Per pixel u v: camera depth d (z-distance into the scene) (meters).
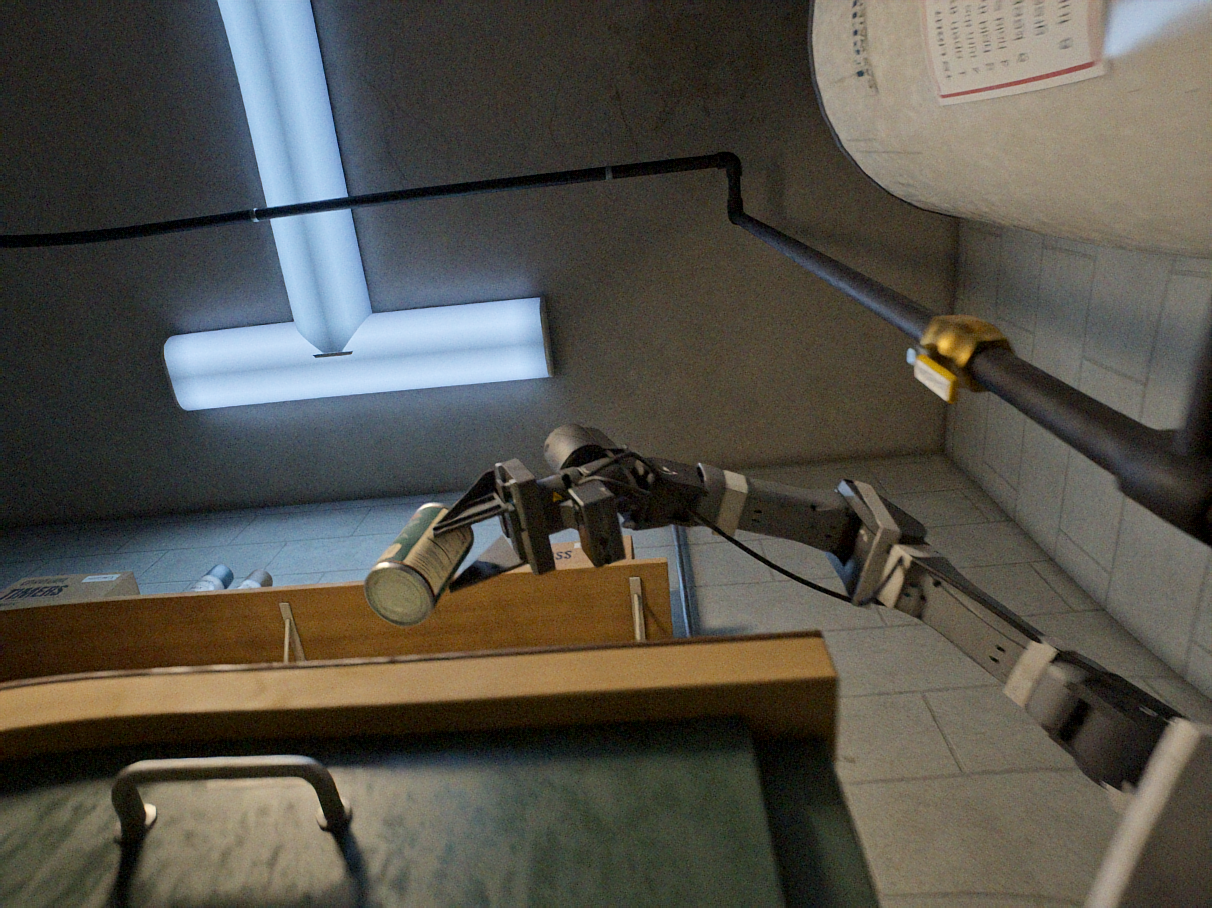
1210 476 0.341
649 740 0.399
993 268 1.887
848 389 2.260
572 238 2.127
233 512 2.478
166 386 2.342
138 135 2.064
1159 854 0.453
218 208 2.131
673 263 2.142
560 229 2.119
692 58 1.944
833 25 0.999
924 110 0.789
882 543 0.743
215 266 2.195
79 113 2.052
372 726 0.423
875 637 1.519
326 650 1.568
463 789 0.380
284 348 2.192
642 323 2.209
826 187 2.050
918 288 2.141
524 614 1.515
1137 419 1.365
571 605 1.503
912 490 2.105
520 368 2.188
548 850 0.341
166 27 1.963
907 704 1.331
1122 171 0.539
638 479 0.771
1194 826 0.443
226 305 2.238
